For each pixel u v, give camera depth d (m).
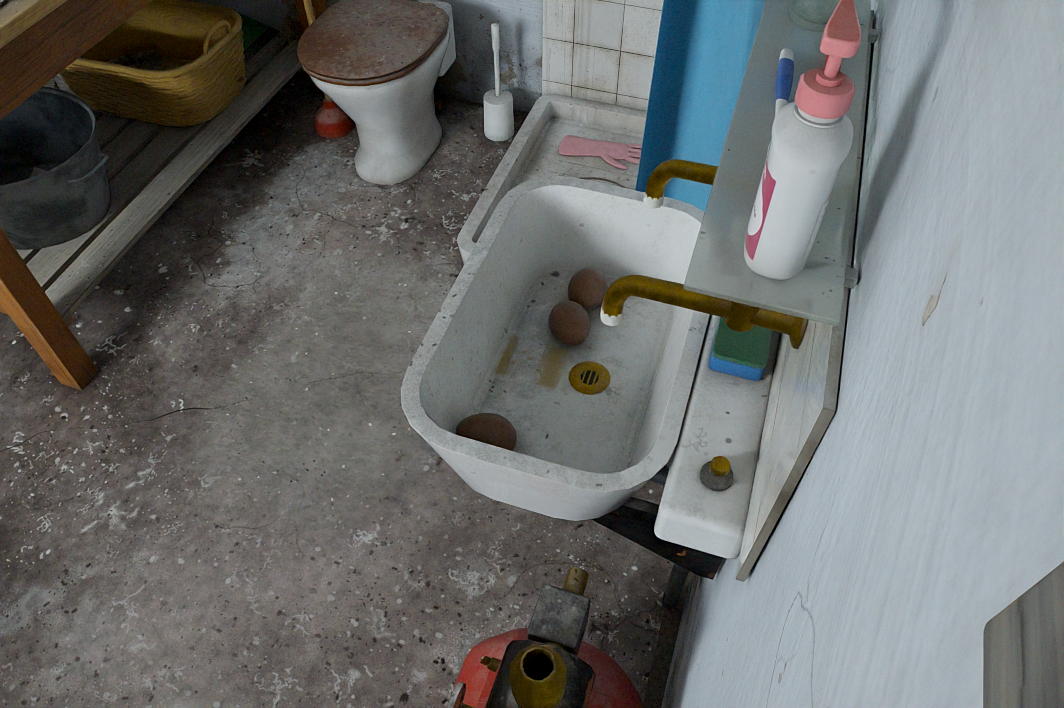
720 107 1.481
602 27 2.320
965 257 0.342
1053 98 0.280
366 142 2.369
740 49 1.367
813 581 0.472
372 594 1.607
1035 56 0.310
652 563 1.650
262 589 1.610
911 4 0.655
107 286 2.155
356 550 1.667
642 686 1.491
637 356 1.131
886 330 0.454
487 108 2.483
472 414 1.064
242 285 2.157
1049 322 0.238
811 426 0.566
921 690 0.259
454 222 2.316
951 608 0.254
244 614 1.576
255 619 1.570
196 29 2.405
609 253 1.202
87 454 1.812
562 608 1.122
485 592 1.610
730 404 0.908
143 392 1.927
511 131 2.559
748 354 0.913
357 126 2.350
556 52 2.433
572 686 1.025
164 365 1.981
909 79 0.579
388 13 2.216
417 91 2.211
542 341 1.148
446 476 1.781
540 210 1.171
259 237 2.277
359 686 1.490
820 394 0.563
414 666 1.515
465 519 1.714
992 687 0.168
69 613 1.571
